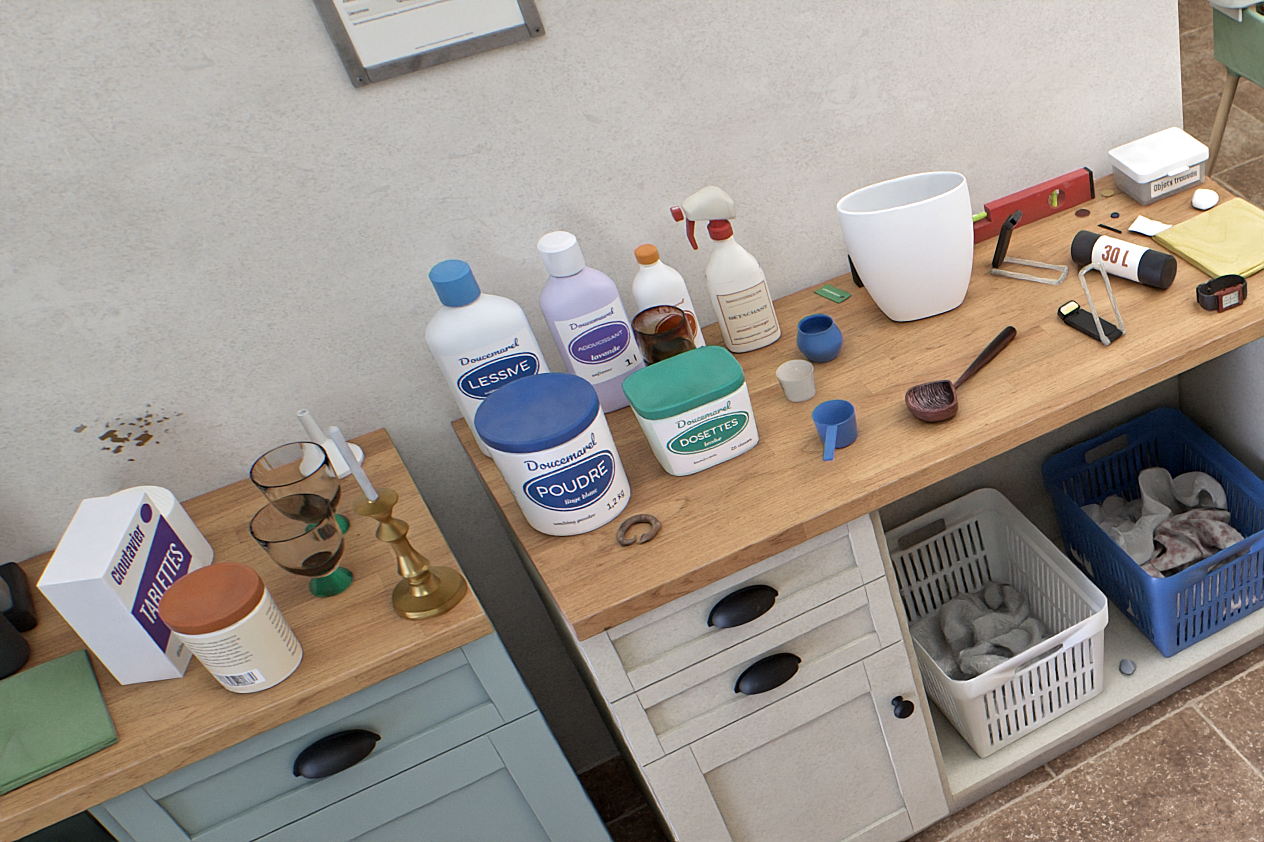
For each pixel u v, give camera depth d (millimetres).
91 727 1707
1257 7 3609
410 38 1843
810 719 2250
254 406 1997
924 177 2224
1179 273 2379
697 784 2189
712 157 2171
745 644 2083
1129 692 2760
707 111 2126
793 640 2143
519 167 2017
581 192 2087
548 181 2051
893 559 2761
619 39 1996
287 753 1823
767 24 2102
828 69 2196
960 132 2392
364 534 1944
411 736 1913
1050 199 2546
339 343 2014
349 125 1865
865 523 2082
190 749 1714
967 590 2958
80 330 1823
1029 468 2897
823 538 2053
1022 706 2622
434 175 1959
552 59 1960
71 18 1639
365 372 2058
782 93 2176
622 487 2000
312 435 1998
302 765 1826
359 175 1905
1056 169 2547
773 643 2113
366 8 1796
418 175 1947
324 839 1920
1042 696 2647
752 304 2207
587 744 2686
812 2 2122
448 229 2010
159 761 1700
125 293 1828
